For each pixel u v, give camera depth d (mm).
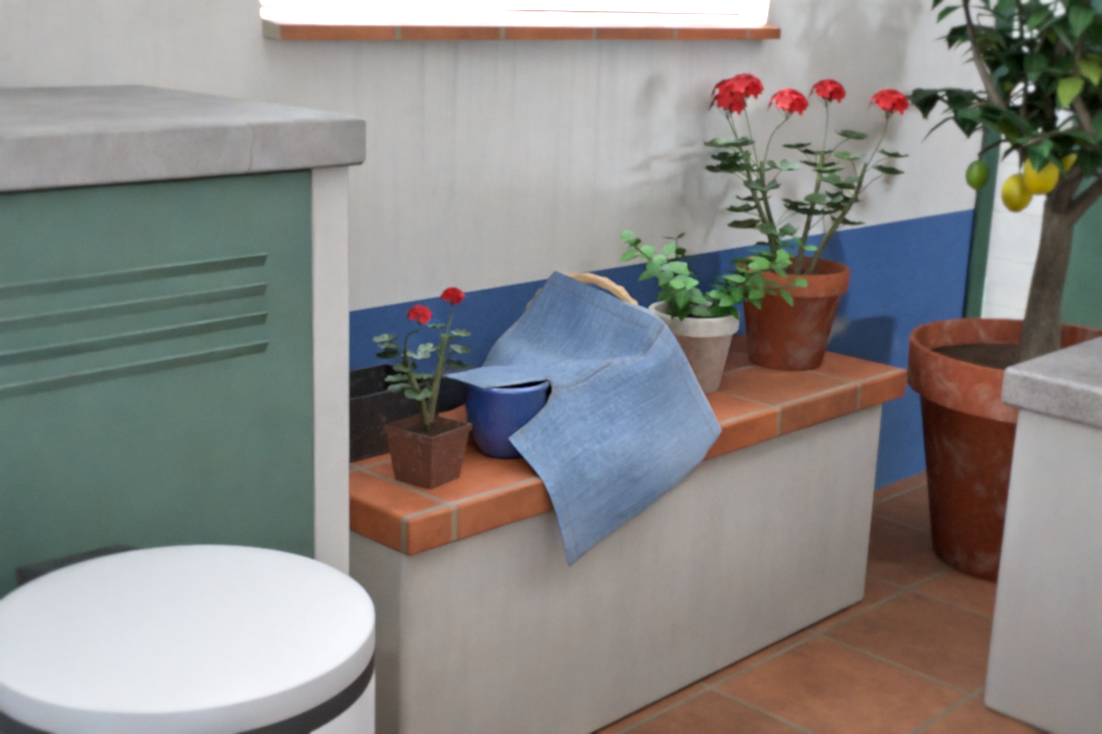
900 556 2899
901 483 3335
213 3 1827
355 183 2046
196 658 1052
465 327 2258
